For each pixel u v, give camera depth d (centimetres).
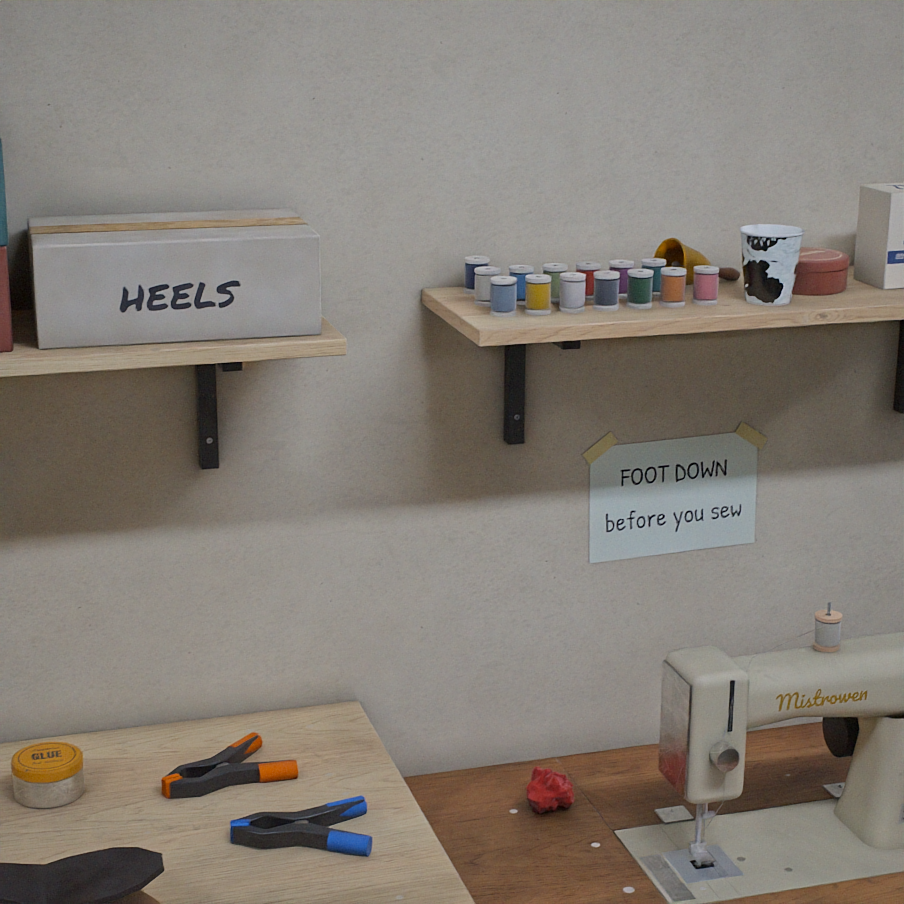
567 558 230.5
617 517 230.8
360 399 216.0
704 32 215.4
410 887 183.0
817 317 203.7
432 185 210.9
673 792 228.6
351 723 220.5
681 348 226.6
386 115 206.9
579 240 218.4
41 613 212.0
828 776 233.2
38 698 214.9
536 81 211.0
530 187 214.5
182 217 196.5
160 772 207.5
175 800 200.9
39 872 174.5
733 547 237.3
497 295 198.0
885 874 209.4
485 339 192.6
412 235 212.0
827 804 225.7
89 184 199.3
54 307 181.1
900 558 245.6
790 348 231.2
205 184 203.1
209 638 219.1
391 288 213.1
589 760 237.3
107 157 199.0
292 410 213.8
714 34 215.8
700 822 211.1
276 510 216.9
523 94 211.0
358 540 221.2
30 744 214.4
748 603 240.5
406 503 221.7
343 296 211.6
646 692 239.8
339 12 201.9
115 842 191.7
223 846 191.0
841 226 228.3
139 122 199.0
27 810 198.5
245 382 211.1
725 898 203.8
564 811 223.6
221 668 220.8
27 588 210.6
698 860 210.0
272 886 183.1
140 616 215.7
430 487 222.0
